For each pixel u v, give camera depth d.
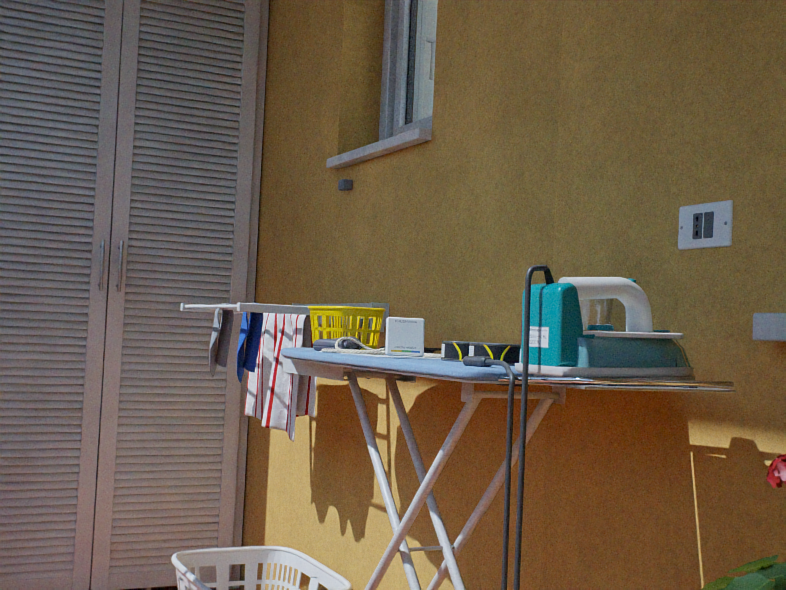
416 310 2.543
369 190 2.840
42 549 3.342
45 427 3.350
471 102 2.355
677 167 1.718
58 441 3.371
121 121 3.461
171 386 3.535
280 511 3.325
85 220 3.416
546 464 2.006
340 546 2.878
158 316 3.521
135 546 3.467
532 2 2.149
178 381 3.541
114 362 3.440
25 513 3.317
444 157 2.457
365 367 1.836
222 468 3.596
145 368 3.488
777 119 1.529
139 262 3.494
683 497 1.660
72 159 3.394
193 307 2.930
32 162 3.341
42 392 3.353
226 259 3.615
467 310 2.317
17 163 3.320
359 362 1.843
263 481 3.491
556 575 1.957
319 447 3.059
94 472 3.408
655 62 1.784
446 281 2.413
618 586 1.793
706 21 1.677
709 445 1.614
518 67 2.183
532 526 2.038
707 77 1.667
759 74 1.566
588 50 1.962
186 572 2.770
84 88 3.417
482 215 2.281
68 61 3.398
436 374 1.586
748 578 1.150
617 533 1.803
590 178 1.932
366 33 3.113
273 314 2.924
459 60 2.418
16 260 3.314
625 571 1.778
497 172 2.234
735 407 1.570
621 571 1.788
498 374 1.519
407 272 2.600
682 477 1.665
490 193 2.256
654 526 1.718
